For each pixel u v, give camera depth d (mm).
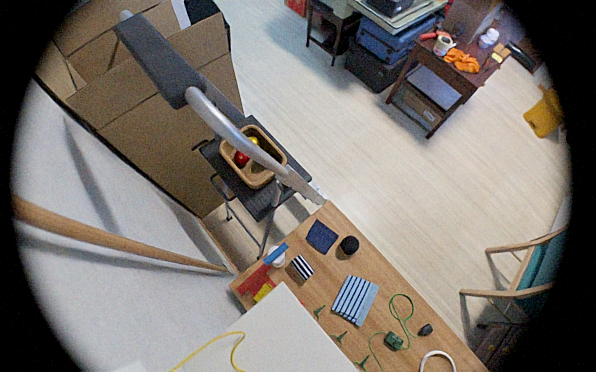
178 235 898
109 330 256
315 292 908
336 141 2003
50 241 260
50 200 311
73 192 393
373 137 2026
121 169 784
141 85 697
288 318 363
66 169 418
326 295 905
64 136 497
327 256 960
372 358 823
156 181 1088
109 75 600
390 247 1686
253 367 335
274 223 1732
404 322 870
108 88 626
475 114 2166
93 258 328
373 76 2102
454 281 1600
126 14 406
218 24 715
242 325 358
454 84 1554
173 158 1056
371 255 964
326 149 1972
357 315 866
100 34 882
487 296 1332
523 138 2088
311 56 2372
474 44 1589
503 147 2036
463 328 1480
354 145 1992
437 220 1766
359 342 844
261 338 351
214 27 715
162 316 395
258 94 2171
